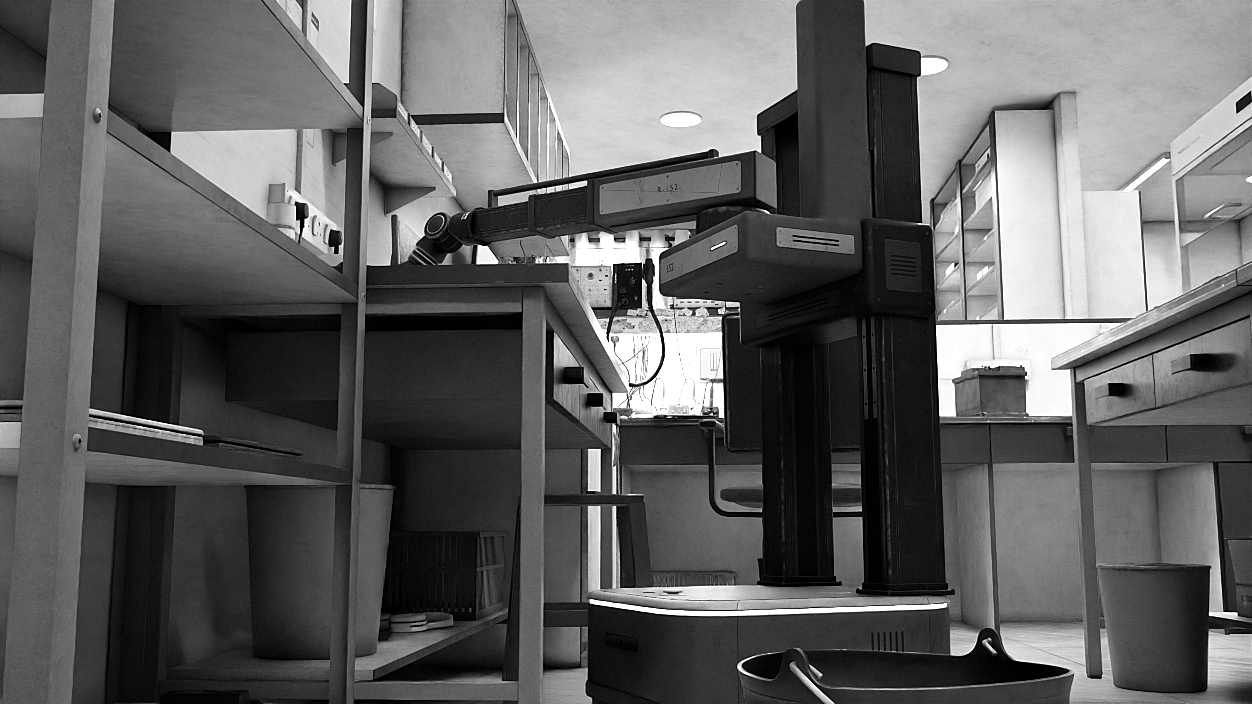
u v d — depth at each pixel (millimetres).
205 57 1565
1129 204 6211
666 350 5015
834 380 3458
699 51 5729
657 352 5016
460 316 2095
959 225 7244
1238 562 2817
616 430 4381
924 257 2156
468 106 3430
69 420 955
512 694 1749
